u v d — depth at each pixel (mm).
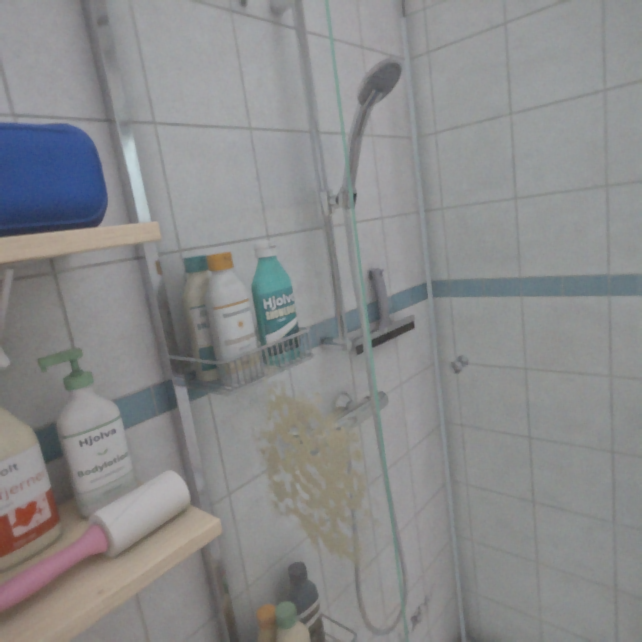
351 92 1129
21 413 634
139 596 767
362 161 1168
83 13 678
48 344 656
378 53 1204
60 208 497
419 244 1380
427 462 1451
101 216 542
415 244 1364
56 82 654
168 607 806
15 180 464
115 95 688
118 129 694
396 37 1262
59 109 658
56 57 653
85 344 693
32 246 420
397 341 1307
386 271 1258
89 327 696
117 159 714
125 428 742
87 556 544
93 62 690
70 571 522
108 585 492
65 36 661
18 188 466
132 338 745
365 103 853
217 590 850
